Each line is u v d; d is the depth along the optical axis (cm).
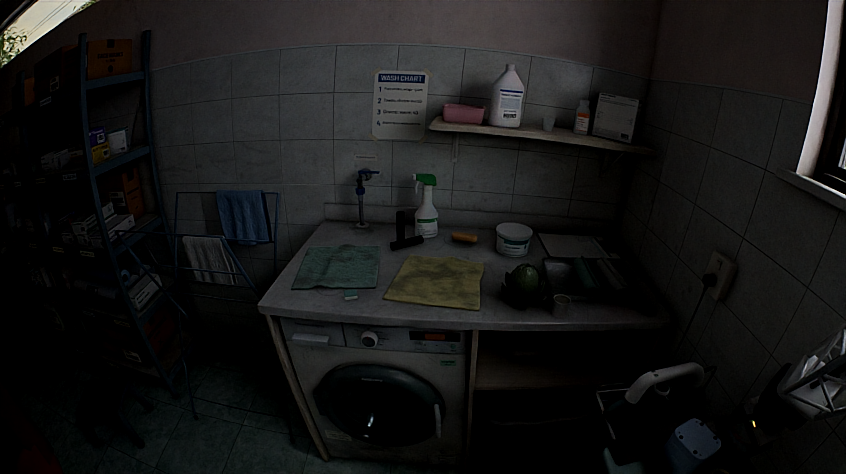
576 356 134.0
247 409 136.0
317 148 126.8
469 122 114.6
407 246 126.2
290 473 115.0
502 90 109.0
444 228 146.0
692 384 78.8
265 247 141.5
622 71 129.9
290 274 99.7
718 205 93.8
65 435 61.5
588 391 157.2
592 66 127.8
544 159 143.3
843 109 55.7
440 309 97.4
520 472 140.9
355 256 115.2
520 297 99.5
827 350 32.2
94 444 70.8
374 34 110.9
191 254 116.9
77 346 99.5
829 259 55.9
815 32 52.8
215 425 120.5
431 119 129.6
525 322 97.7
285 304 86.6
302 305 87.9
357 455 128.5
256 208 122.5
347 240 125.4
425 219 131.7
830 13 47.8
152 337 124.3
